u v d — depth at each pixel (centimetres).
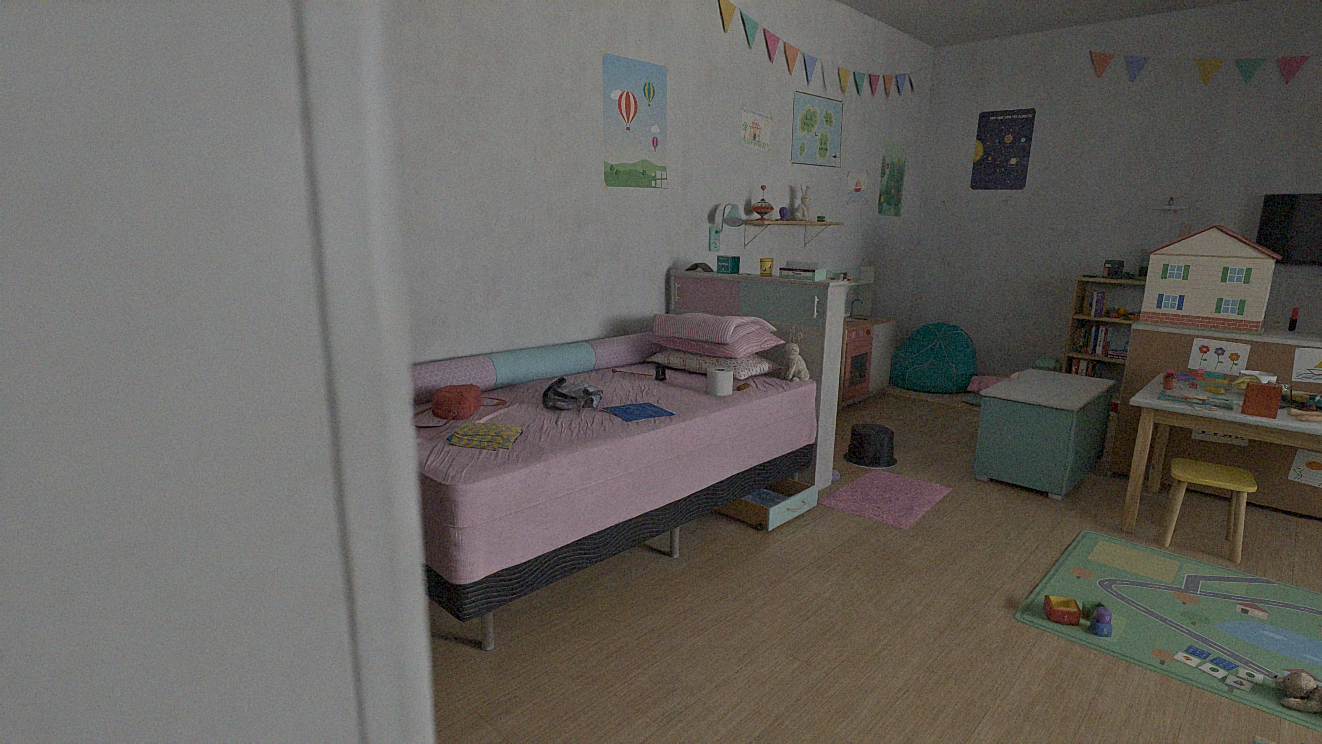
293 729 21.7
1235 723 177.8
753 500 311.5
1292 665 201.3
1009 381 362.7
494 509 193.4
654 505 244.7
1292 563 264.9
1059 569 257.6
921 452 390.7
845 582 247.2
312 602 21.5
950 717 179.5
